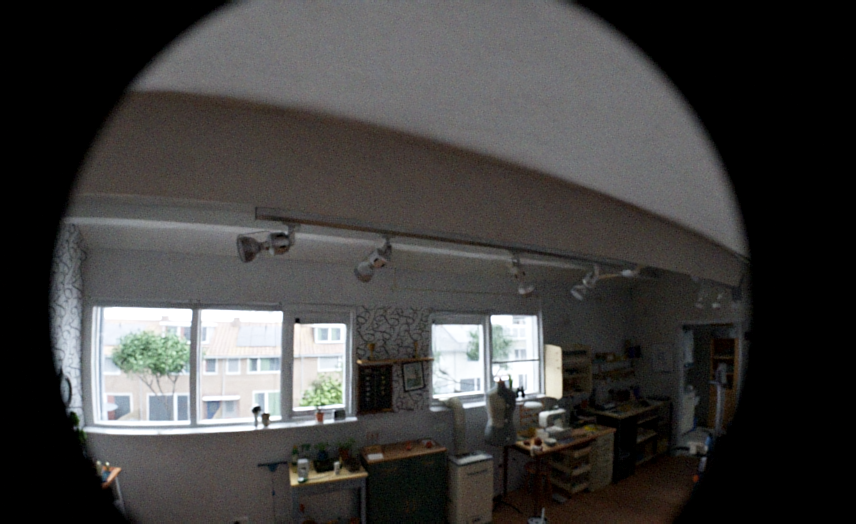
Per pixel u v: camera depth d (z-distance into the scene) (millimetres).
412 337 3209
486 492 2818
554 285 4065
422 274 3320
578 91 132
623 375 4301
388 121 374
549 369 3803
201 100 418
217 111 474
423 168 641
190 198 520
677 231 1055
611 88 116
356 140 573
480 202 722
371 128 483
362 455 2703
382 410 2984
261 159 533
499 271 3630
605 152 244
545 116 192
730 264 1383
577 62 103
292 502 2432
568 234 864
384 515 2559
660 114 121
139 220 1922
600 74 106
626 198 590
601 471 3352
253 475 2494
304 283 2831
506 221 771
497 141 345
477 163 675
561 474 3677
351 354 2958
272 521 2508
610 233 924
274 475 2561
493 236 779
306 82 234
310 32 128
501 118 230
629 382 4609
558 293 4083
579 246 901
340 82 218
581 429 3561
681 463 3661
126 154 449
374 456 2657
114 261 2229
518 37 97
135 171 467
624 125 159
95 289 2153
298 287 2807
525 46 103
